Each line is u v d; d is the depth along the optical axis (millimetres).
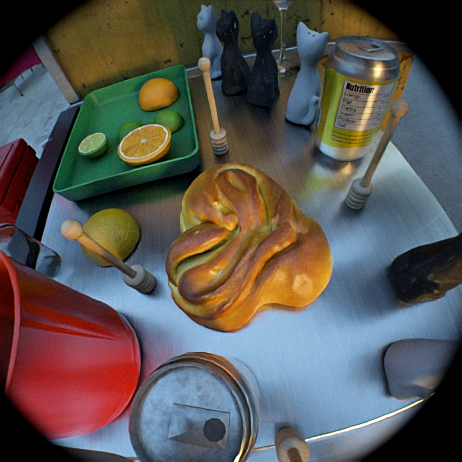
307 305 188
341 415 145
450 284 143
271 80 295
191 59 517
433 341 124
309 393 156
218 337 187
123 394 152
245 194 191
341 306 182
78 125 348
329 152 246
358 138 218
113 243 224
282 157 273
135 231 242
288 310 188
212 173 214
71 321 118
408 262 159
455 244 125
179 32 463
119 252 228
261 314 190
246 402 83
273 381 164
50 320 103
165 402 84
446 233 194
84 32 421
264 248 168
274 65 292
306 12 450
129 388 161
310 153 269
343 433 139
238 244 178
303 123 290
